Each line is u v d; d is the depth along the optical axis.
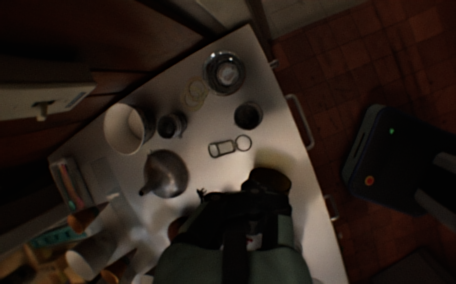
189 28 0.310
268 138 0.410
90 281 0.762
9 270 0.962
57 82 0.184
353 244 1.347
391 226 1.253
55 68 0.185
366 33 1.042
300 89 1.213
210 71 0.365
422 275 1.097
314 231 0.432
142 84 0.473
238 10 0.324
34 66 0.164
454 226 0.661
